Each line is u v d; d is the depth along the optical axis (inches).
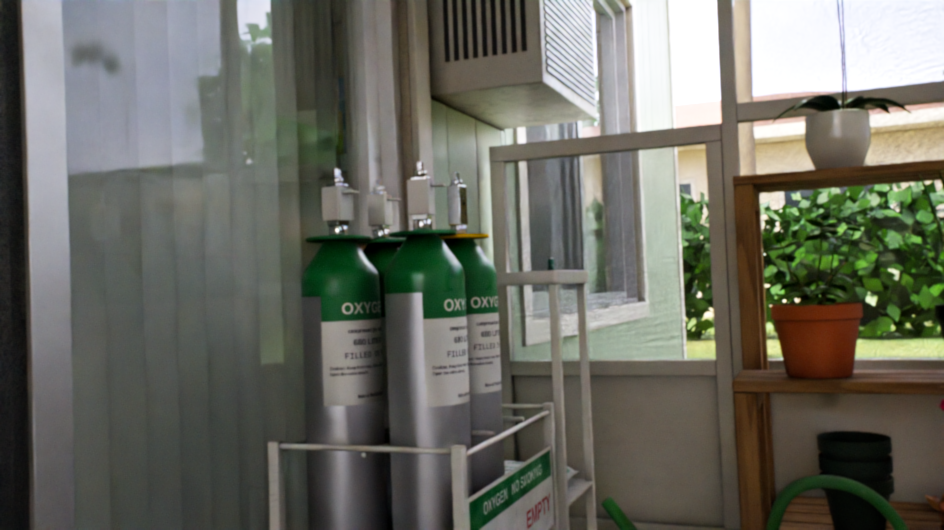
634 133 82.16
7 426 37.70
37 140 39.45
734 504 78.50
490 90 75.79
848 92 75.64
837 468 61.72
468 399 47.58
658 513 81.62
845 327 60.07
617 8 163.82
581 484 68.83
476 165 86.68
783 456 77.79
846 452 61.31
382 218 54.40
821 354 60.23
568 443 84.78
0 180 37.99
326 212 49.91
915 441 74.12
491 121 89.99
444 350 46.22
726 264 79.02
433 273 46.22
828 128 68.80
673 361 80.57
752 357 68.34
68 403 40.33
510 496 50.81
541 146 85.40
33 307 38.81
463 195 53.09
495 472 51.31
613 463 83.18
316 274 48.36
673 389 81.27
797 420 77.41
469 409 47.90
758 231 75.52
